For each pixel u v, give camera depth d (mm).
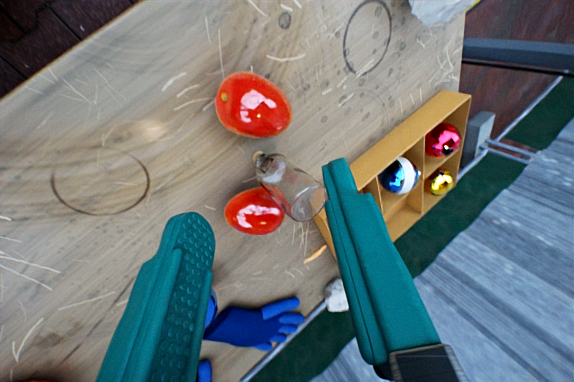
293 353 2059
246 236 324
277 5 208
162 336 83
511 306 440
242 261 344
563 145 583
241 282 366
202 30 189
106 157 196
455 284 505
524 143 2318
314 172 333
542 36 2386
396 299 56
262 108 189
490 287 468
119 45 168
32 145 169
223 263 326
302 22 226
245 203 251
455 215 2189
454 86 412
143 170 215
